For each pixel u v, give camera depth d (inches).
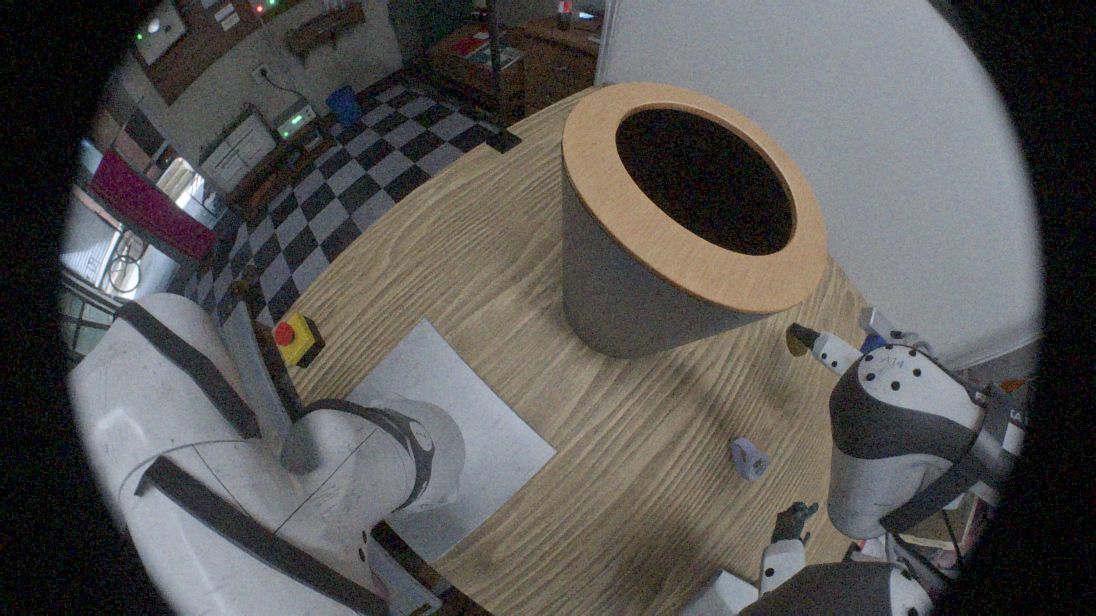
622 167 7.09
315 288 18.02
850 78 9.64
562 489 14.31
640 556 12.58
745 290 5.94
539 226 20.45
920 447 2.16
